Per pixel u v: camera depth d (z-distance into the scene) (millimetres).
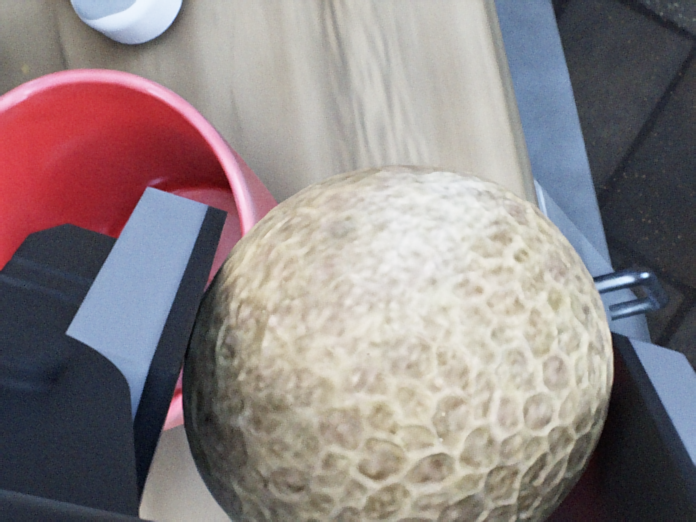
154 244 95
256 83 476
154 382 76
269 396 89
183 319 84
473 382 88
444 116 455
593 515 100
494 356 89
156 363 76
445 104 455
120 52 494
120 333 79
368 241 91
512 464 90
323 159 466
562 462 94
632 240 1305
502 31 1266
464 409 88
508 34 1264
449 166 452
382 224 92
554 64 1248
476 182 97
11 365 65
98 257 101
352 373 88
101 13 466
